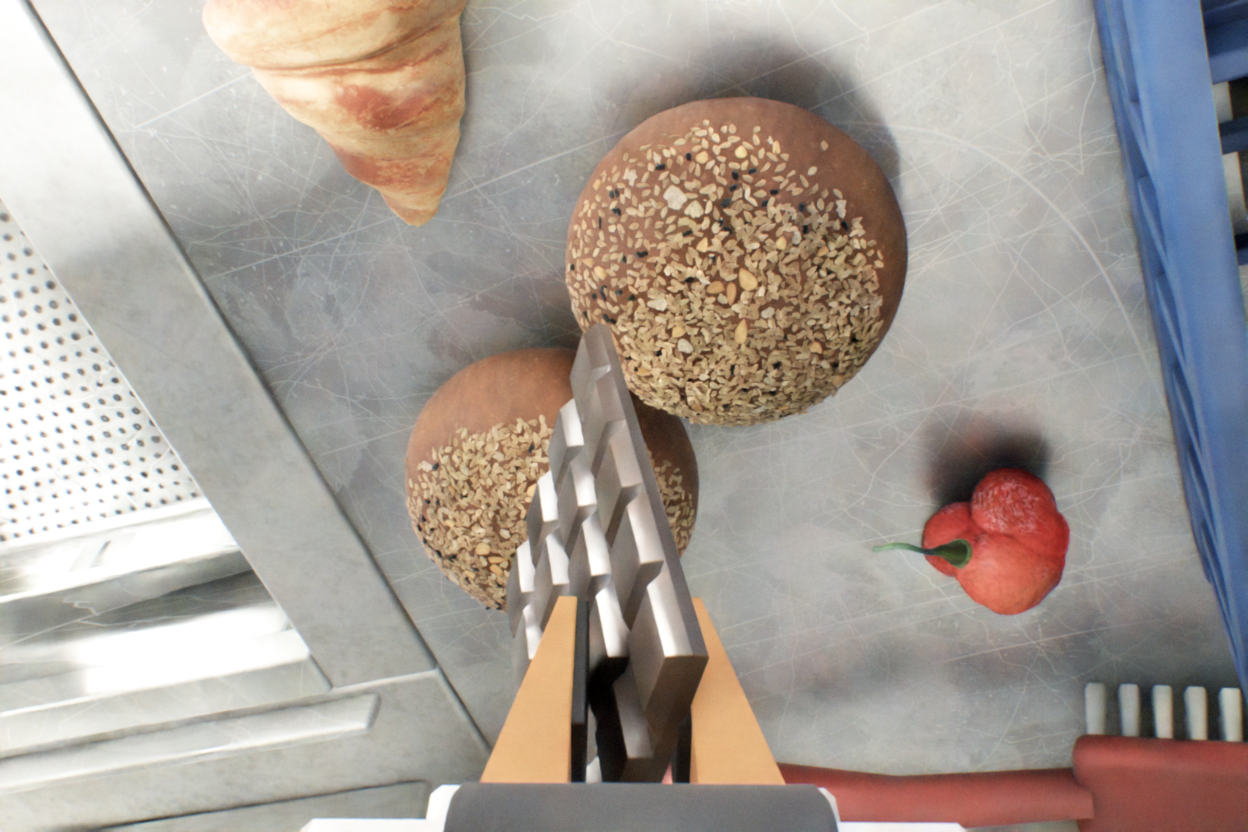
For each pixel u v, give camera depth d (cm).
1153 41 26.5
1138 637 48.9
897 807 49.7
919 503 46.5
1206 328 30.0
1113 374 42.7
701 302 35.7
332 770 59.0
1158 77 26.9
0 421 63.0
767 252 35.1
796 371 36.9
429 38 36.2
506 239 42.4
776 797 13.9
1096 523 46.2
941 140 38.8
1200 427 32.7
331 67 35.9
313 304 44.6
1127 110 34.0
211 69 40.2
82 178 43.1
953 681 51.3
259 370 46.5
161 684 56.8
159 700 57.3
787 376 36.9
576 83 39.1
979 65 37.4
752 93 38.7
